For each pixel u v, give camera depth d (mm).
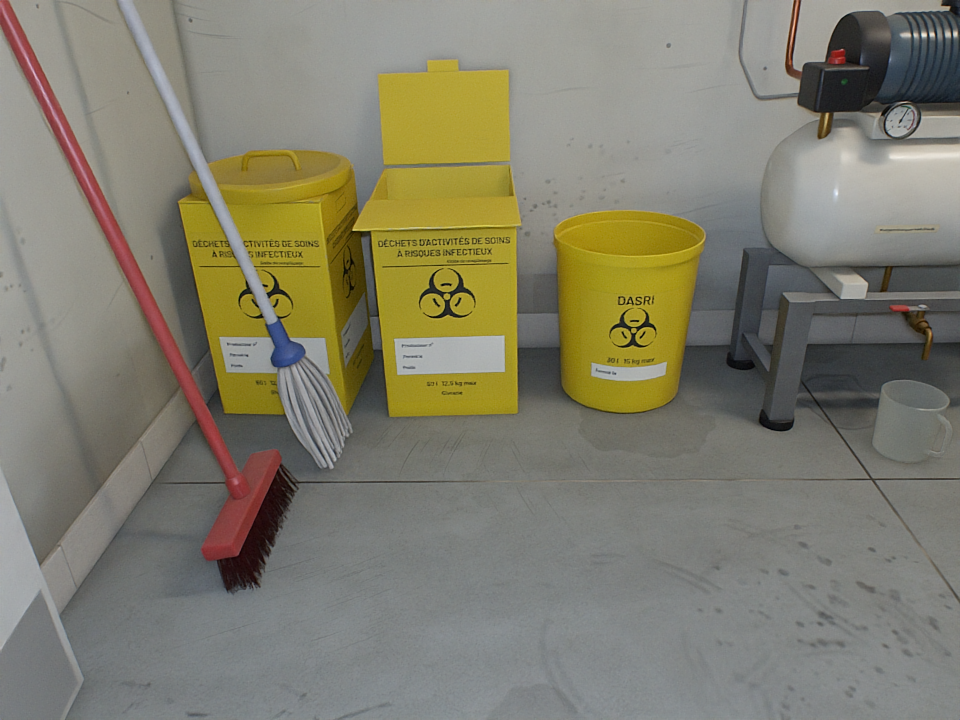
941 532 1321
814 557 1275
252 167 1648
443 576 1261
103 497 1337
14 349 1117
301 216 1517
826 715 1008
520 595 1218
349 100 1742
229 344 1668
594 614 1177
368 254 1915
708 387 1798
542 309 1970
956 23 1361
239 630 1169
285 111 1758
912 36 1355
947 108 1453
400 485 1489
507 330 1619
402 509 1422
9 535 923
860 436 1595
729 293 1933
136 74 1493
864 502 1401
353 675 1088
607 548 1310
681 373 1864
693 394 1771
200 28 1681
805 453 1546
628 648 1116
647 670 1081
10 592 919
